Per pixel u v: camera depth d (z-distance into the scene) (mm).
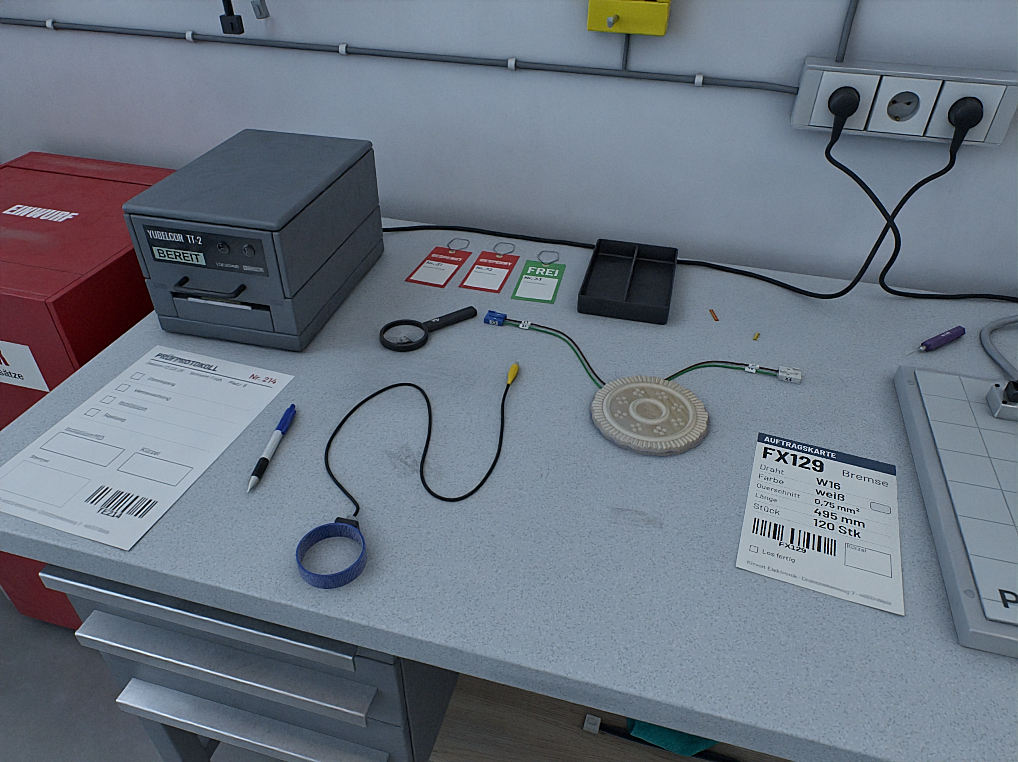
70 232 1143
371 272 1132
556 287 1102
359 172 1037
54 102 1373
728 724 575
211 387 895
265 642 726
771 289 1108
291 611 654
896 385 911
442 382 910
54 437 818
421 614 641
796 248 1158
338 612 642
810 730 563
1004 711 578
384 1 1103
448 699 1038
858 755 554
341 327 1007
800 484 776
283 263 870
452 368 934
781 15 976
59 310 988
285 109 1253
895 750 552
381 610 644
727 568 686
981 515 707
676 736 1209
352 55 1165
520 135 1170
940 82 930
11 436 819
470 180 1239
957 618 636
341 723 869
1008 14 910
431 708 944
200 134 1329
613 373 930
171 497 747
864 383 921
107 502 741
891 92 951
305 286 930
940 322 1039
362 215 1071
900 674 602
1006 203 1038
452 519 730
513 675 618
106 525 716
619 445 819
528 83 1118
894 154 1039
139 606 753
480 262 1162
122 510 732
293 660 806
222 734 901
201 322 960
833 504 753
